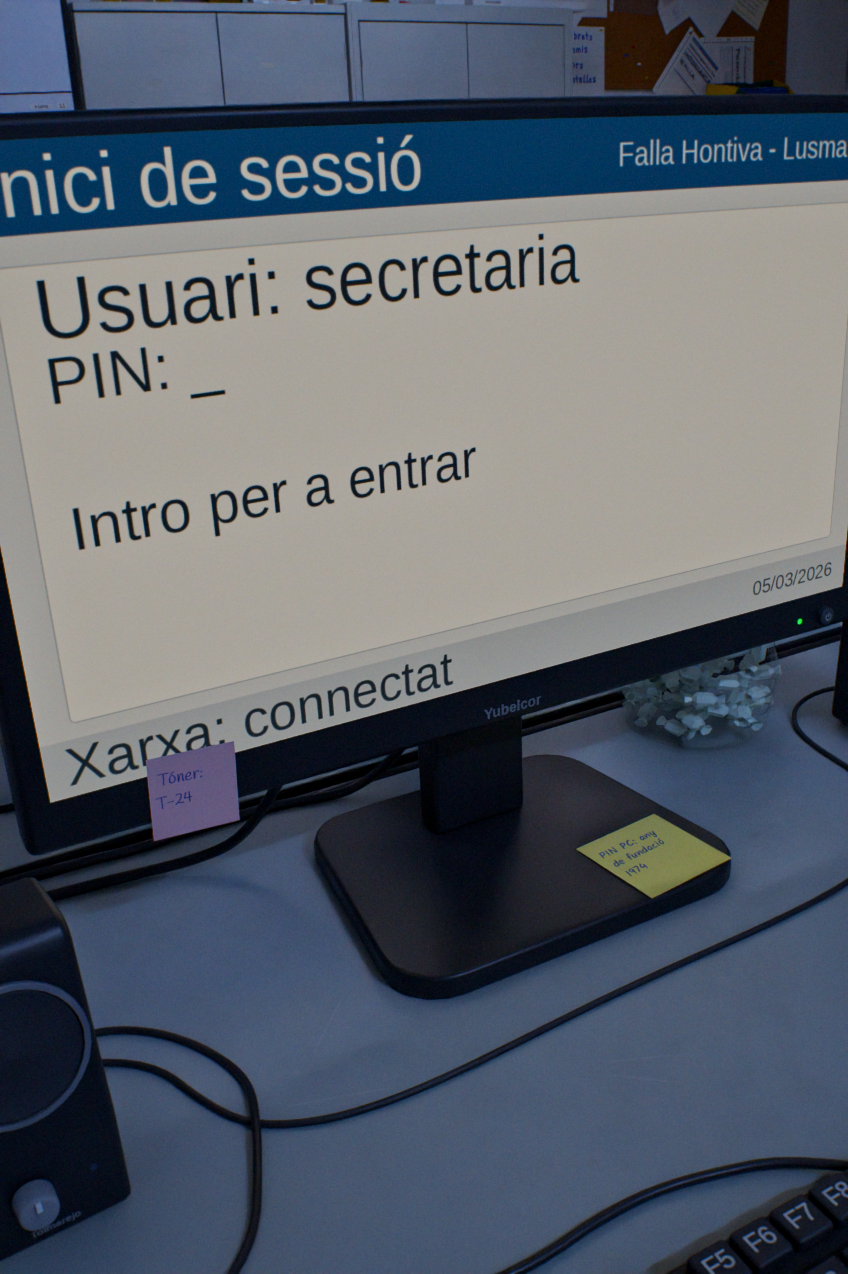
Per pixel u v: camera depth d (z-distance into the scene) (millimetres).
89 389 460
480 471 559
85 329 452
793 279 614
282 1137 482
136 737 518
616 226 551
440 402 537
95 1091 428
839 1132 469
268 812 734
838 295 633
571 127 524
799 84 4864
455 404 541
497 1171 461
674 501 623
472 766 663
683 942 590
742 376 618
